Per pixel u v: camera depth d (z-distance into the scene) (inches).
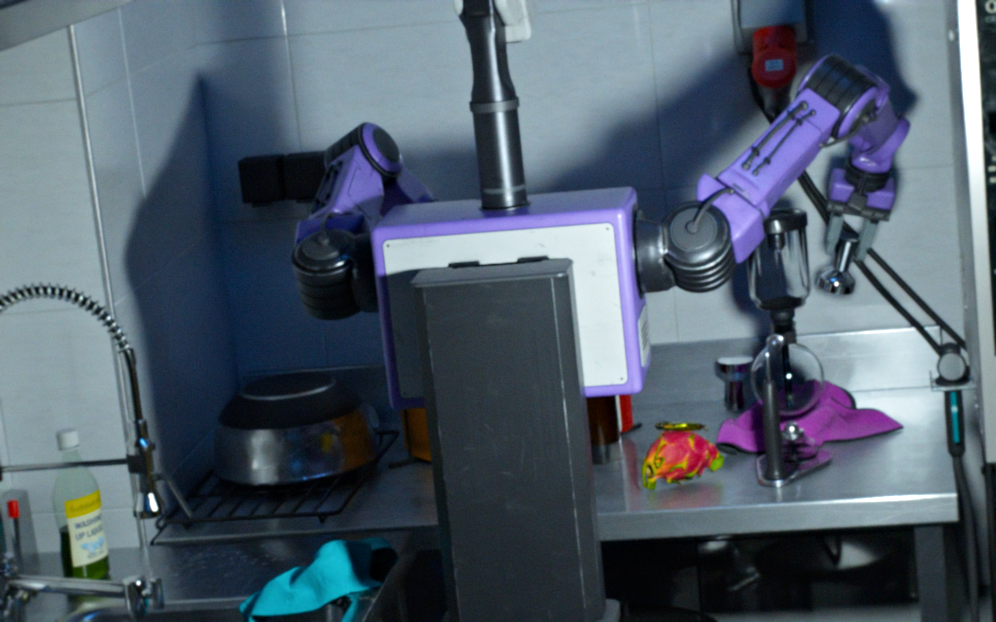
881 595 166.05
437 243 126.54
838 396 154.77
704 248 126.73
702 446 145.27
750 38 155.83
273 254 166.66
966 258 140.76
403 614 142.06
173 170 156.94
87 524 138.80
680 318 163.65
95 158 141.81
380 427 166.07
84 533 138.75
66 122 140.70
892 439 150.38
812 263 161.56
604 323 126.25
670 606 164.04
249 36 163.46
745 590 167.33
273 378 157.40
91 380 144.08
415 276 124.29
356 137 139.82
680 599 168.13
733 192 127.93
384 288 127.54
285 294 167.19
